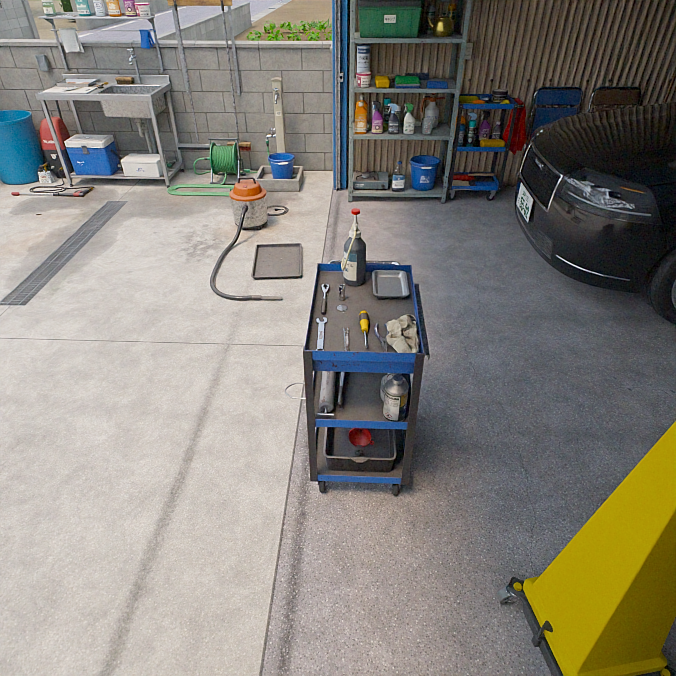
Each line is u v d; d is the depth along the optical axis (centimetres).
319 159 533.0
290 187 489.7
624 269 293.8
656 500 117.3
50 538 199.5
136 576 187.0
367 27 390.9
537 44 428.4
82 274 365.8
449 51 433.9
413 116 467.3
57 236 415.9
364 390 202.1
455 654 165.7
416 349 167.7
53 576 187.3
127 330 310.5
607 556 133.6
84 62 488.7
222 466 227.0
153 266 374.9
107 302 335.9
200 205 467.1
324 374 202.5
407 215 446.9
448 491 215.8
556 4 411.2
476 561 190.9
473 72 443.3
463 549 194.7
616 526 130.0
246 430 244.2
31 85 503.6
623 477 221.4
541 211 331.9
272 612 176.4
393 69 444.8
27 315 324.0
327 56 475.0
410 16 384.7
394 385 179.3
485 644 168.0
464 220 437.7
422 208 459.2
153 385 270.4
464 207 460.4
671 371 277.5
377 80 410.1
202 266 374.6
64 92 454.2
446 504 210.7
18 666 163.8
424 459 229.6
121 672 162.1
